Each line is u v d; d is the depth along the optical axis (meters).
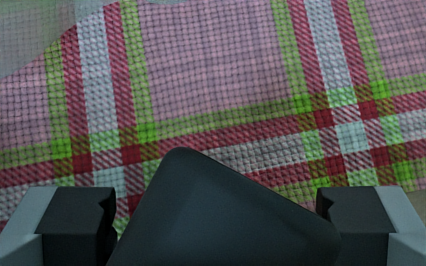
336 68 0.146
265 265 0.078
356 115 0.142
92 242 0.091
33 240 0.089
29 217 0.095
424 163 0.139
